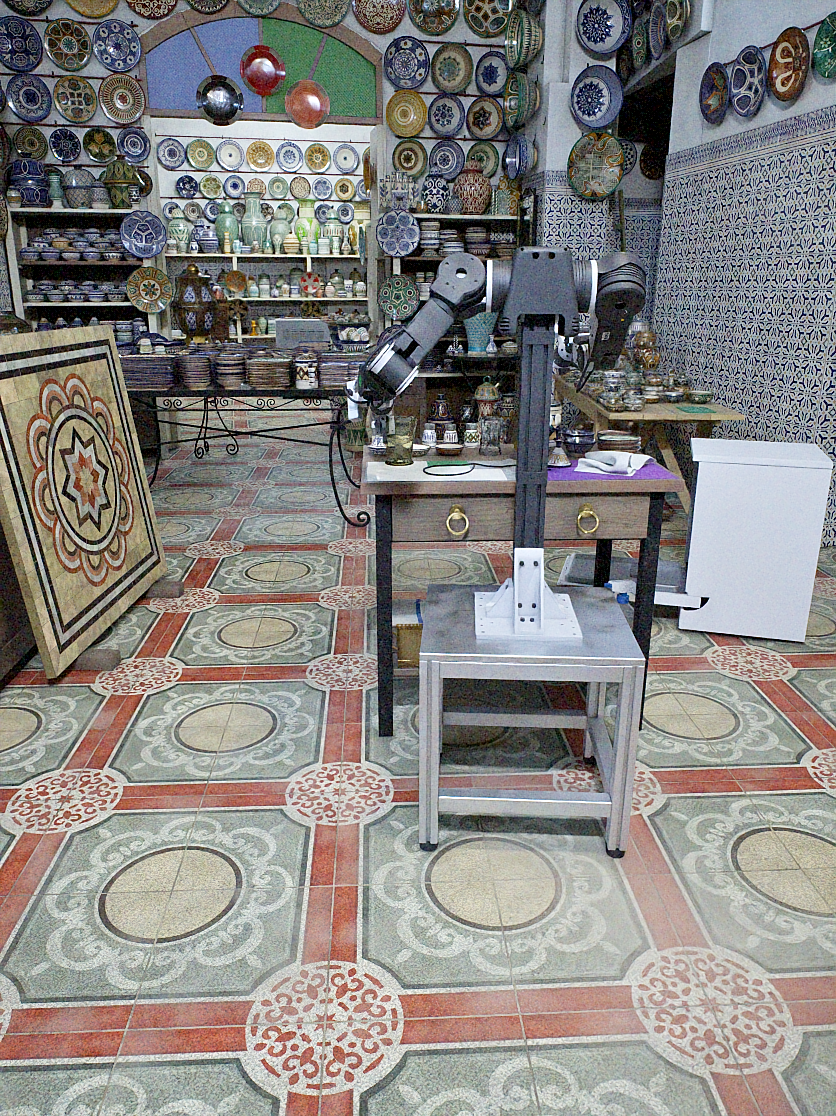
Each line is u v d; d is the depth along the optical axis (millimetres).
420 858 1757
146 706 2392
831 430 3685
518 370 6150
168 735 2238
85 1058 1296
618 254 1553
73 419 2736
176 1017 1370
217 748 2175
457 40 5814
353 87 5779
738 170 4095
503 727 2281
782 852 1774
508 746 2187
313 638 2859
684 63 4516
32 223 5595
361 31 5670
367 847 1791
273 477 5281
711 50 4260
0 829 1847
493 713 2072
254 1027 1352
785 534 2709
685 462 4769
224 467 5574
